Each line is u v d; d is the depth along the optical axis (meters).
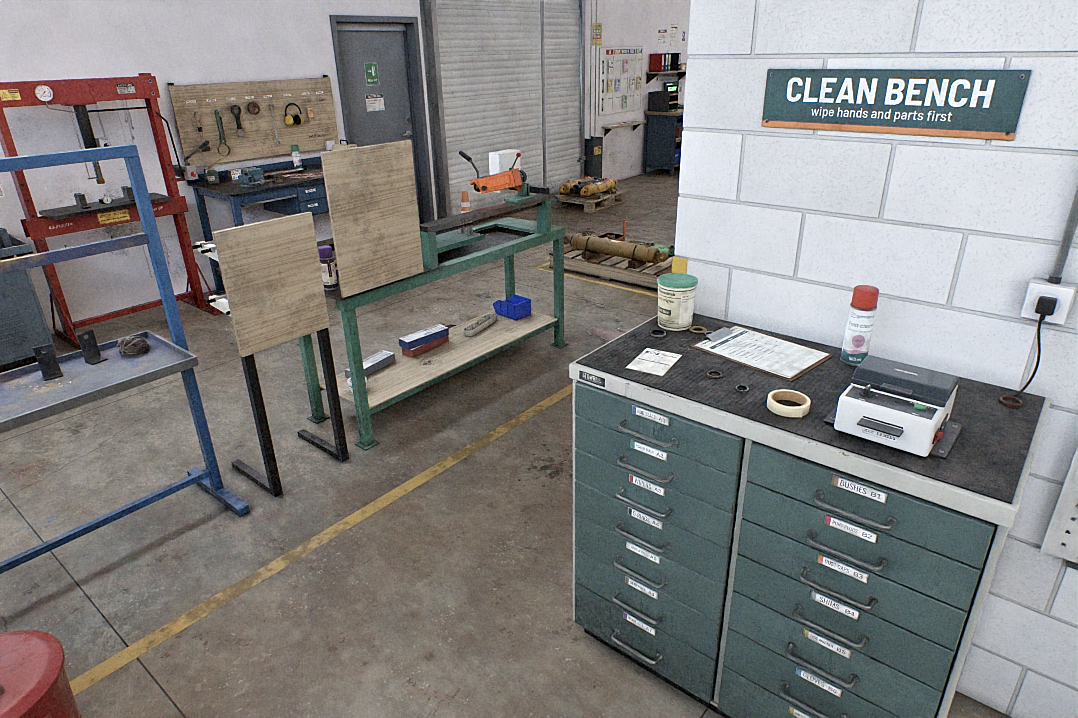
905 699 1.531
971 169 1.619
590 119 8.961
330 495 3.067
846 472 1.449
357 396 3.317
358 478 3.184
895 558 1.434
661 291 2.034
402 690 2.128
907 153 1.694
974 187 1.627
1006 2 1.478
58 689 1.668
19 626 2.397
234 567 2.650
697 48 1.947
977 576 1.336
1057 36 1.443
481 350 4.011
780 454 1.531
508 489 3.082
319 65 5.978
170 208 4.971
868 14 1.651
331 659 2.241
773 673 1.757
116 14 4.731
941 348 1.792
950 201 1.668
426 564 2.645
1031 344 1.658
